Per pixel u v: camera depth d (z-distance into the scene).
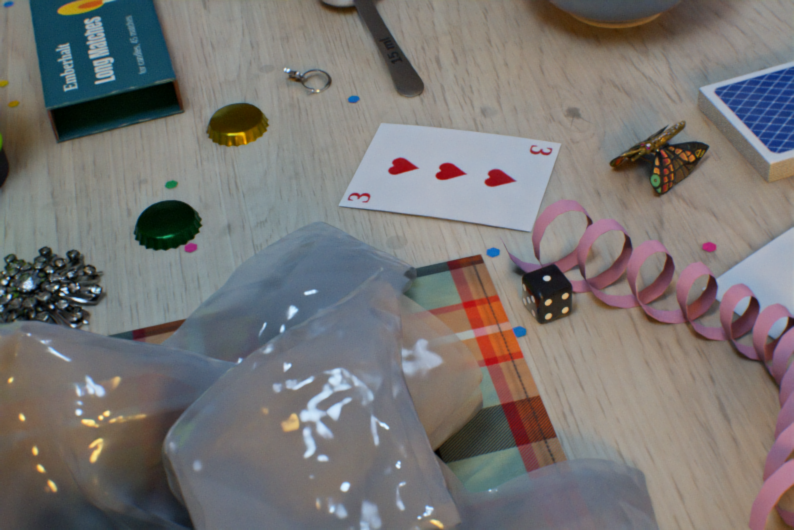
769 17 0.655
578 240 0.541
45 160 0.618
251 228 0.566
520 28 0.668
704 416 0.464
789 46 0.634
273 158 0.603
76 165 0.612
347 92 0.638
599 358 0.490
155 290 0.541
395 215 0.564
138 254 0.559
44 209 0.589
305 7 0.703
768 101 0.583
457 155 0.589
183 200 0.585
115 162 0.611
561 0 0.637
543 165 0.580
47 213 0.587
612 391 0.477
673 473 0.446
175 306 0.532
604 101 0.613
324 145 0.607
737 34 0.646
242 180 0.592
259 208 0.576
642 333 0.498
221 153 0.609
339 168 0.593
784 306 0.478
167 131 0.627
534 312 0.504
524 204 0.560
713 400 0.469
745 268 0.517
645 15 0.638
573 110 0.610
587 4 0.628
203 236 0.565
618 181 0.568
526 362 0.491
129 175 0.603
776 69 0.602
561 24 0.667
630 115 0.603
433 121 0.613
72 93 0.620
